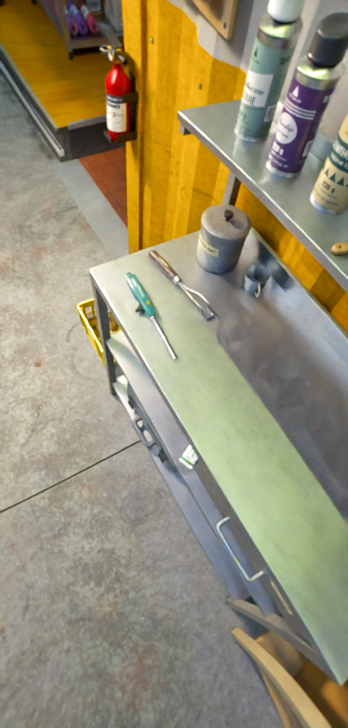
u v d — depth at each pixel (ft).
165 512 4.890
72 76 8.574
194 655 4.121
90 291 6.522
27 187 7.706
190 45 3.221
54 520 4.712
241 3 2.606
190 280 3.230
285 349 2.972
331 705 3.060
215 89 3.053
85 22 8.728
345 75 2.180
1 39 8.817
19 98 9.259
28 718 3.860
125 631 4.172
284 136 1.900
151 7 3.348
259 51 1.853
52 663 3.994
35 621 4.140
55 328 6.095
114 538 4.679
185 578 4.521
